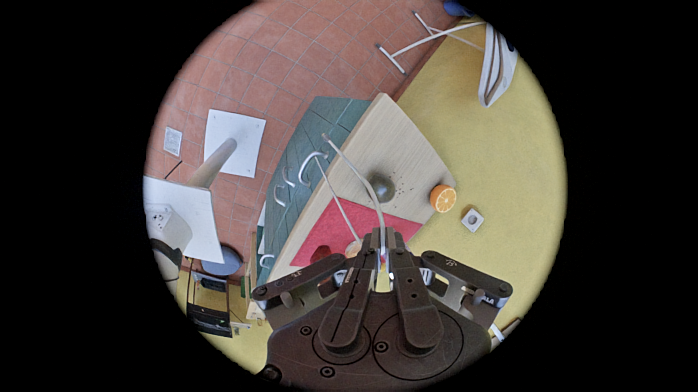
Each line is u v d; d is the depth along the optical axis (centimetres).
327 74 84.7
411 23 72.5
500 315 24.0
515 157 39.2
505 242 36.0
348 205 37.1
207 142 70.4
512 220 36.1
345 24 64.2
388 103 26.8
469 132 59.2
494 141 48.2
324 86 89.2
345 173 32.2
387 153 33.7
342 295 5.1
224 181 92.2
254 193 110.1
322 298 7.2
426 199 52.5
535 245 24.7
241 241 128.3
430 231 62.9
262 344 99.8
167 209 19.3
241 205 109.7
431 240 61.1
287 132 97.3
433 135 75.8
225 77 55.3
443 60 79.7
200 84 46.7
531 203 30.6
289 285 6.1
